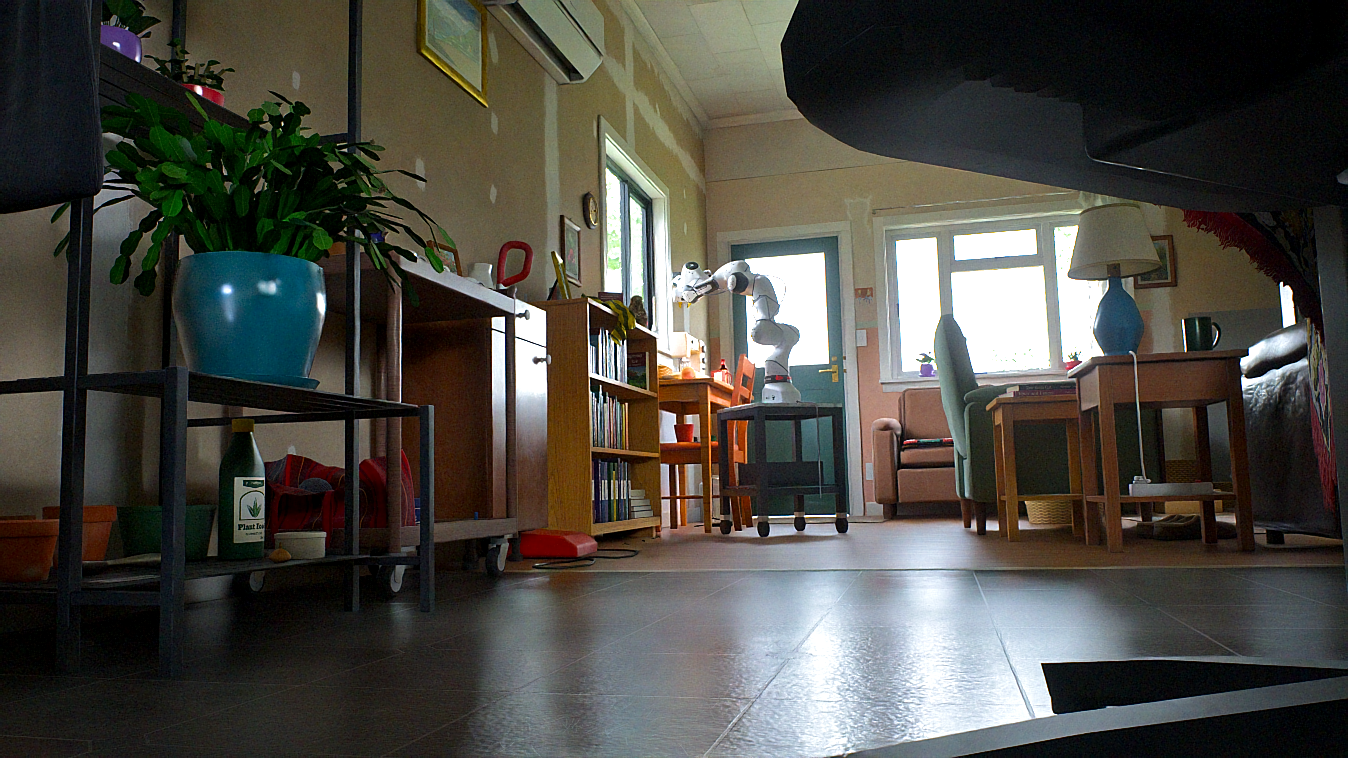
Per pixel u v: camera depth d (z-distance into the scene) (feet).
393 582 6.852
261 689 3.694
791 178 23.737
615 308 13.586
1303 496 8.344
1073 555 9.148
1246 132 1.325
